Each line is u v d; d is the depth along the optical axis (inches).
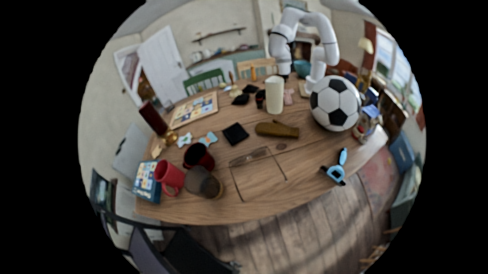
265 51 61.45
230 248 24.43
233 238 27.17
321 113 11.88
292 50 61.46
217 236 27.64
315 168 11.84
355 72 51.43
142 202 10.16
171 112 26.05
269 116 18.51
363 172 31.64
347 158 11.55
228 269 14.41
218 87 29.78
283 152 14.01
